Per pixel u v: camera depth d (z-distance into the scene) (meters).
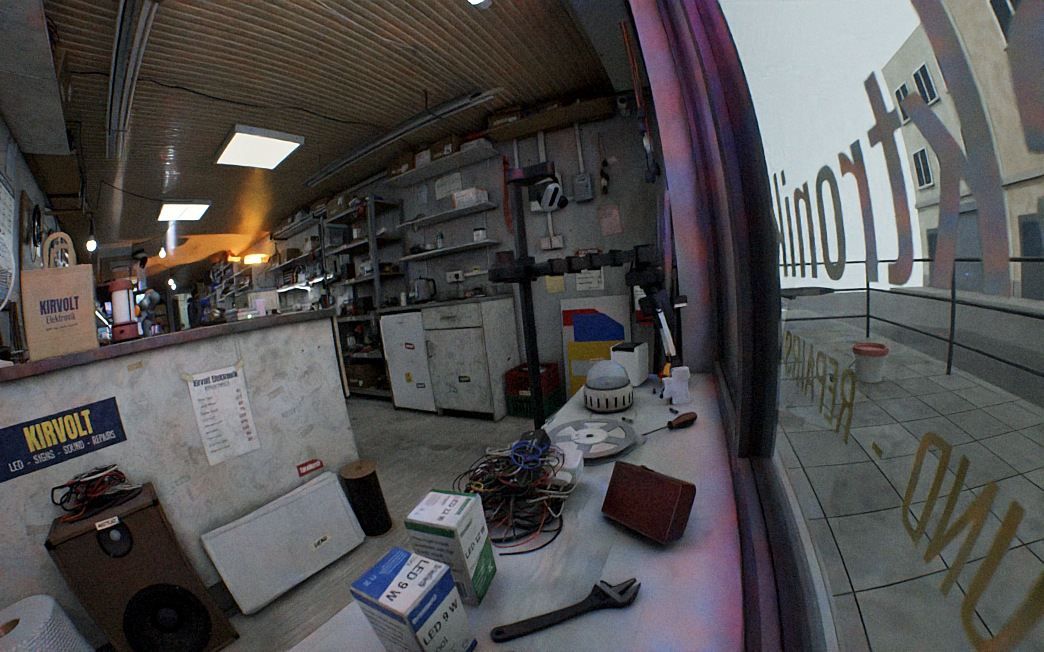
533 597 0.296
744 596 0.268
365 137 2.360
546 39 1.539
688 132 0.927
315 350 1.176
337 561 1.002
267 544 0.789
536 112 2.207
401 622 0.171
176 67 0.743
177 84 0.853
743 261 0.395
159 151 1.263
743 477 0.380
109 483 0.361
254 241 4.510
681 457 0.551
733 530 0.347
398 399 2.806
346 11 1.006
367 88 1.710
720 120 0.375
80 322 0.354
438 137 2.655
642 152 2.212
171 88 0.847
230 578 0.612
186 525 0.581
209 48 0.781
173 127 1.147
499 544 0.387
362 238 3.061
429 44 1.434
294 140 1.969
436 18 1.236
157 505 0.442
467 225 2.844
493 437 2.181
